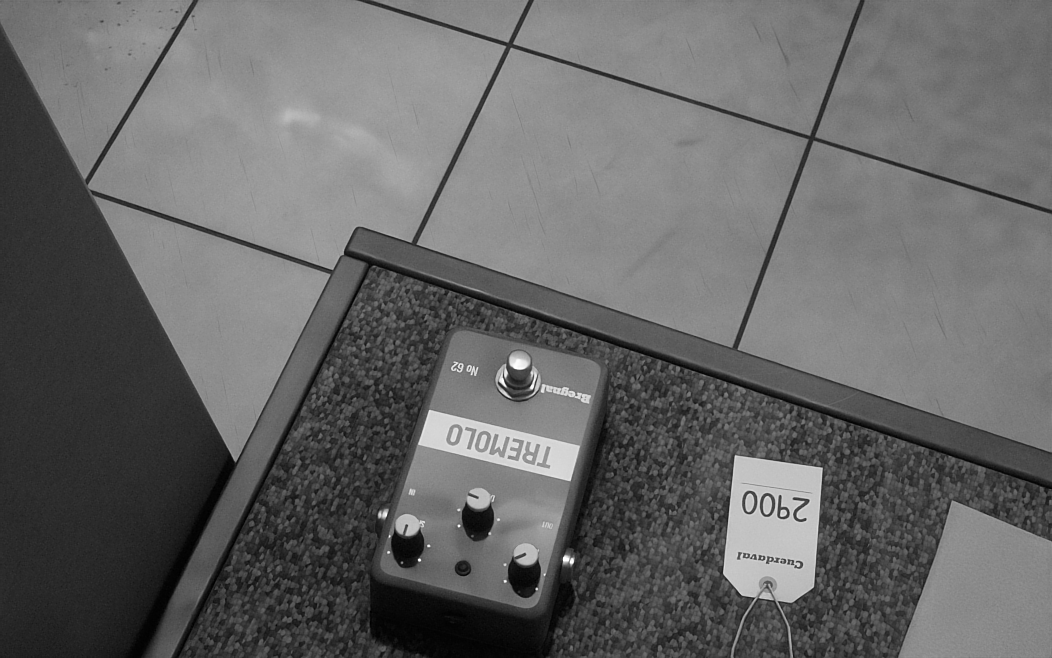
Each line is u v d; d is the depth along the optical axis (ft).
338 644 2.433
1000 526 2.541
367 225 5.923
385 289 2.704
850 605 2.481
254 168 6.019
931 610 2.477
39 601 2.064
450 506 2.408
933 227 5.980
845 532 2.533
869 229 5.969
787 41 6.343
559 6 6.389
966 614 2.476
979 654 2.449
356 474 2.556
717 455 2.586
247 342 5.699
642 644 2.445
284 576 2.478
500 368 2.507
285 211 5.940
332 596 2.466
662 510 2.542
